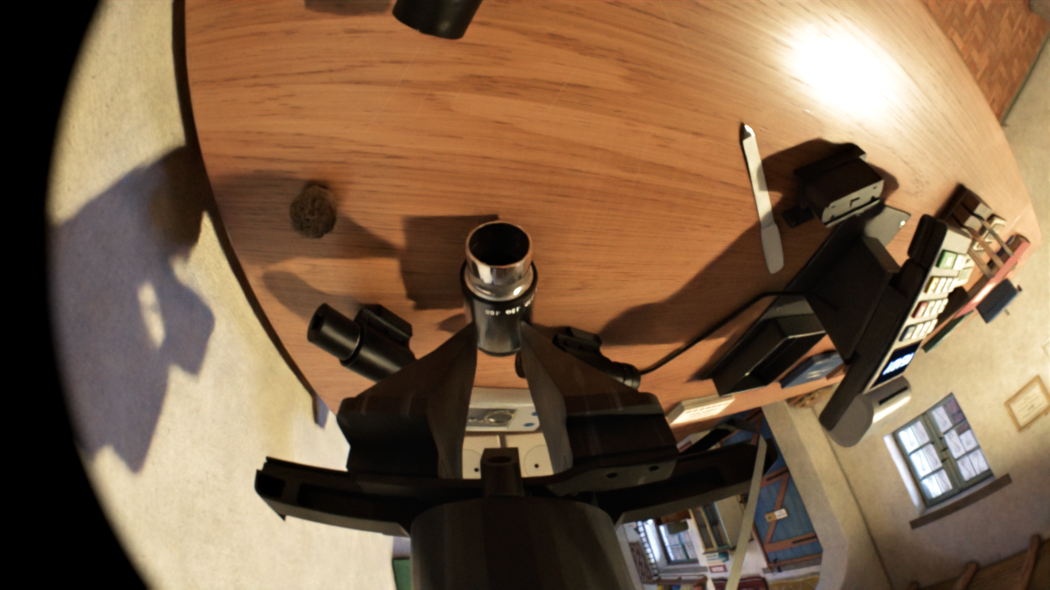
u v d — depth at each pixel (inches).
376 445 3.07
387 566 17.41
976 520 60.20
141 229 2.60
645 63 5.71
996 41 47.47
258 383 8.12
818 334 15.20
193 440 3.59
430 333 9.10
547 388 4.45
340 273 6.70
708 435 4.75
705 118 6.84
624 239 8.65
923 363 94.20
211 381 5.19
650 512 3.70
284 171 4.63
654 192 7.87
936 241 8.05
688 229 9.03
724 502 160.23
